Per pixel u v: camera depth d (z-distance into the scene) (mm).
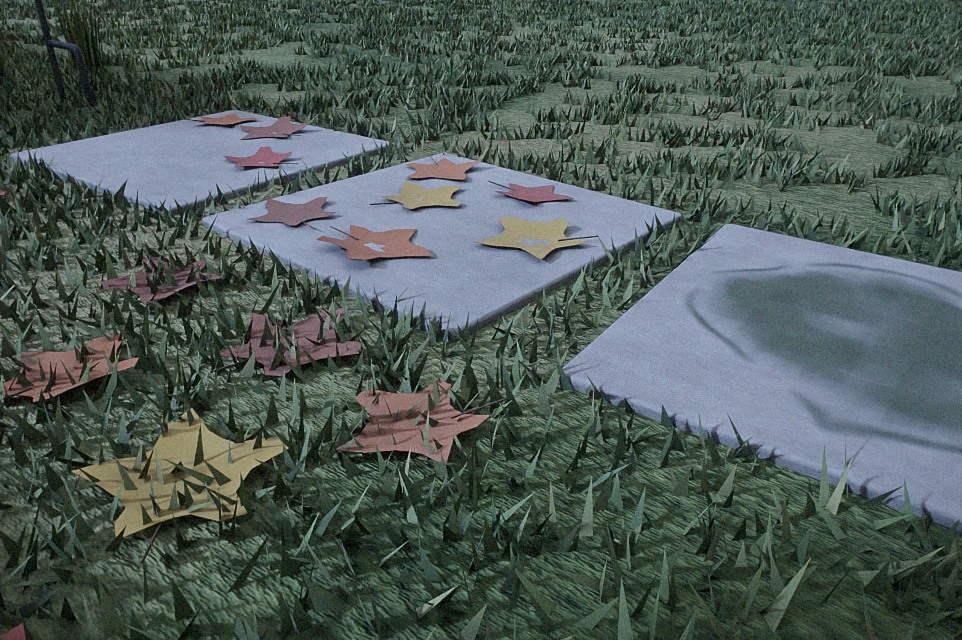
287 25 2493
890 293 638
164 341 526
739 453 451
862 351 546
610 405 496
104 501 406
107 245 742
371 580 358
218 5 3111
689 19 2992
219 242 722
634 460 427
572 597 350
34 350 553
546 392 509
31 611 336
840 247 735
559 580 360
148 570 362
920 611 345
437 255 705
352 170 953
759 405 482
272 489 417
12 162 1008
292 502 407
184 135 1119
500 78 1614
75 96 1366
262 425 439
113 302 609
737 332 572
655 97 1424
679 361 532
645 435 466
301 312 614
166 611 341
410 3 3520
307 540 367
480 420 462
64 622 328
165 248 733
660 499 413
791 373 518
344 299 602
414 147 1077
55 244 743
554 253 713
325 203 840
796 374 517
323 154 1030
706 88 1572
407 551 376
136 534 384
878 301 623
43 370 517
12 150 1064
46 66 1633
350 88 1502
